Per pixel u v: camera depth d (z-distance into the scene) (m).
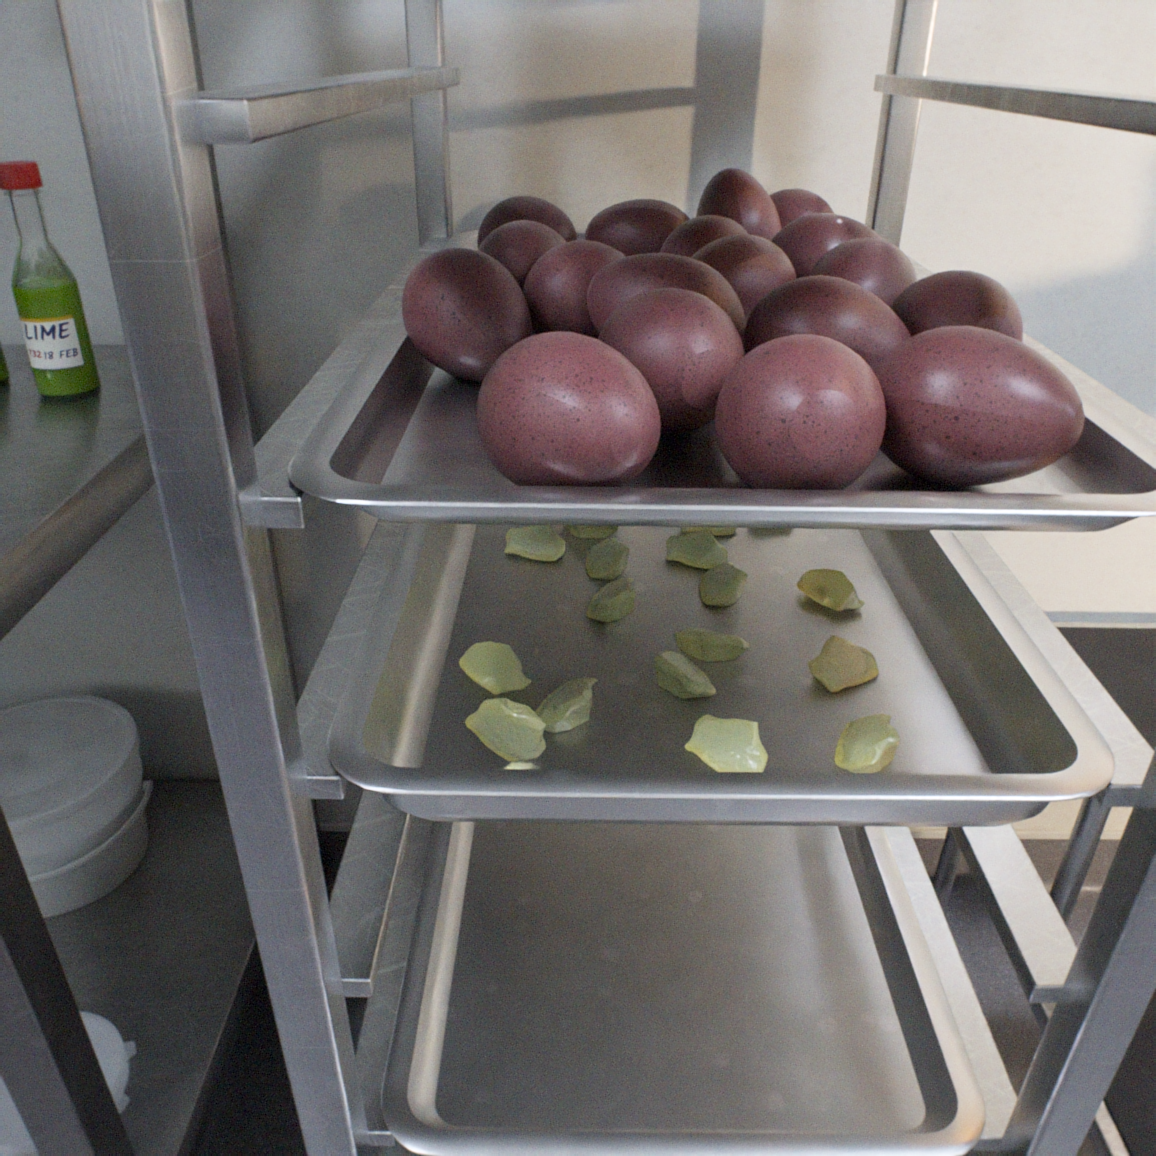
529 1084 0.536
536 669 0.507
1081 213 0.848
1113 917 0.396
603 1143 0.489
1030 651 0.458
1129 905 0.385
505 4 0.773
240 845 0.366
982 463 0.344
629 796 0.368
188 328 0.270
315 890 0.391
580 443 0.312
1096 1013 0.412
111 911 0.959
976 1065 0.532
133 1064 0.814
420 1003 0.560
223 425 0.286
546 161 0.831
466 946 0.619
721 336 0.379
